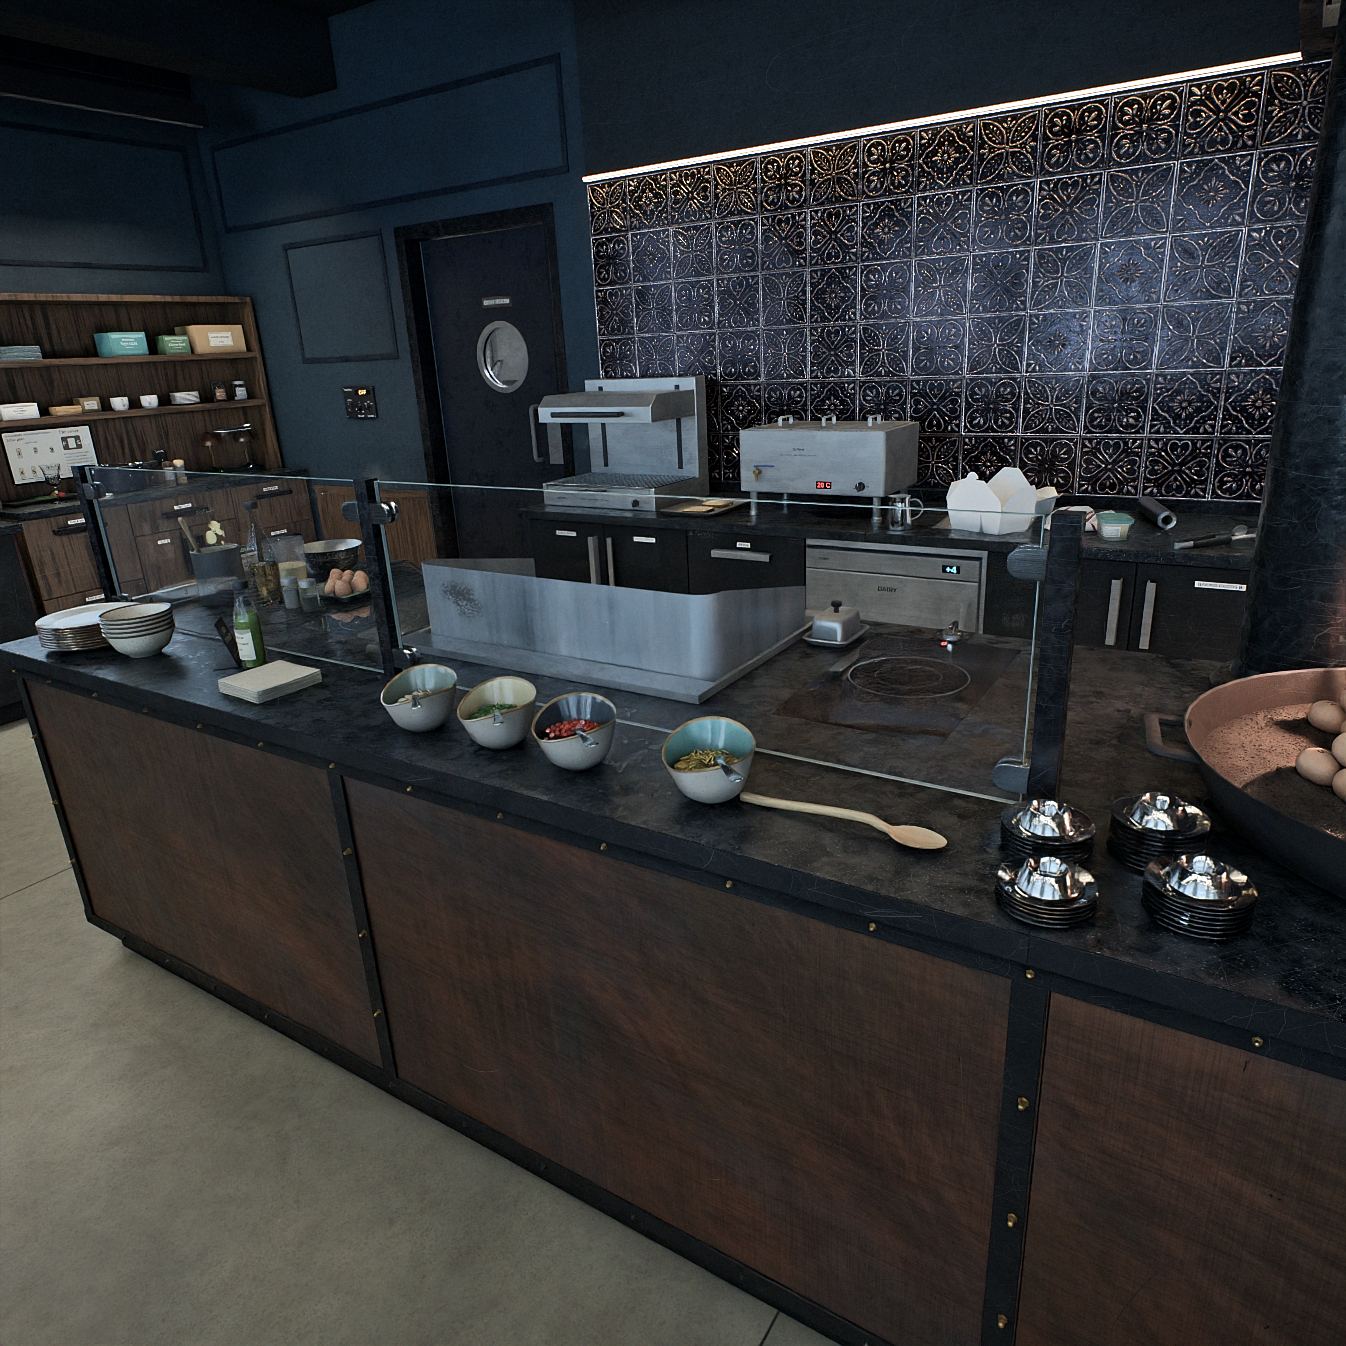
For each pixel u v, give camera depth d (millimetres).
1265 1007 884
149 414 5008
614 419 3706
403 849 1627
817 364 3715
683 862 1237
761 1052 1303
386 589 1835
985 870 1119
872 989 1164
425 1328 1536
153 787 2083
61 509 4493
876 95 3295
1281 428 1441
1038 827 1119
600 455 4206
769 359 3818
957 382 3445
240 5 4150
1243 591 2596
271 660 2056
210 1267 1659
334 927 1838
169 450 5365
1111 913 1026
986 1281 1200
